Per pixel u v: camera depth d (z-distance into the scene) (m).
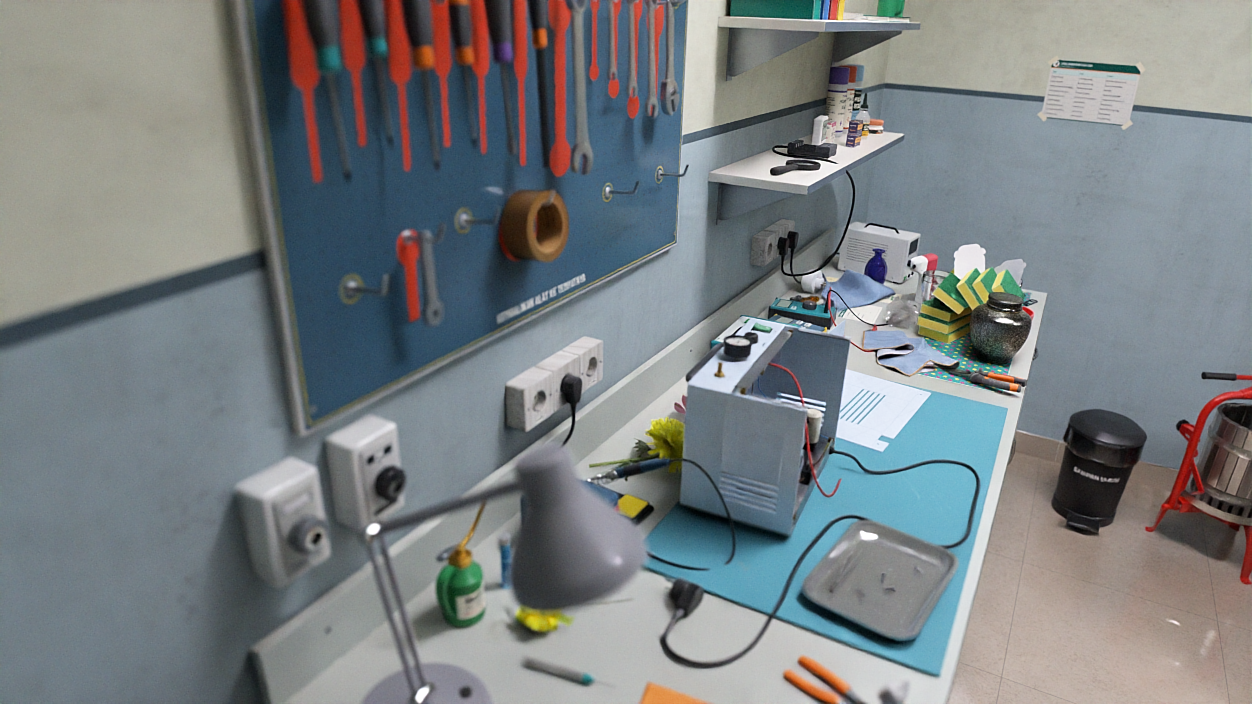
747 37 1.761
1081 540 2.805
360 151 0.919
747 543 1.311
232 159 0.796
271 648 0.949
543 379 1.336
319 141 0.866
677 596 1.166
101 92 0.671
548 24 1.171
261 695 0.986
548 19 1.168
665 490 1.460
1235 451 2.532
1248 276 2.737
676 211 1.695
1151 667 2.240
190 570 0.857
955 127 3.075
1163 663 2.254
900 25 2.163
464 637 1.106
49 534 0.713
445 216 1.071
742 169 1.875
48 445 0.696
